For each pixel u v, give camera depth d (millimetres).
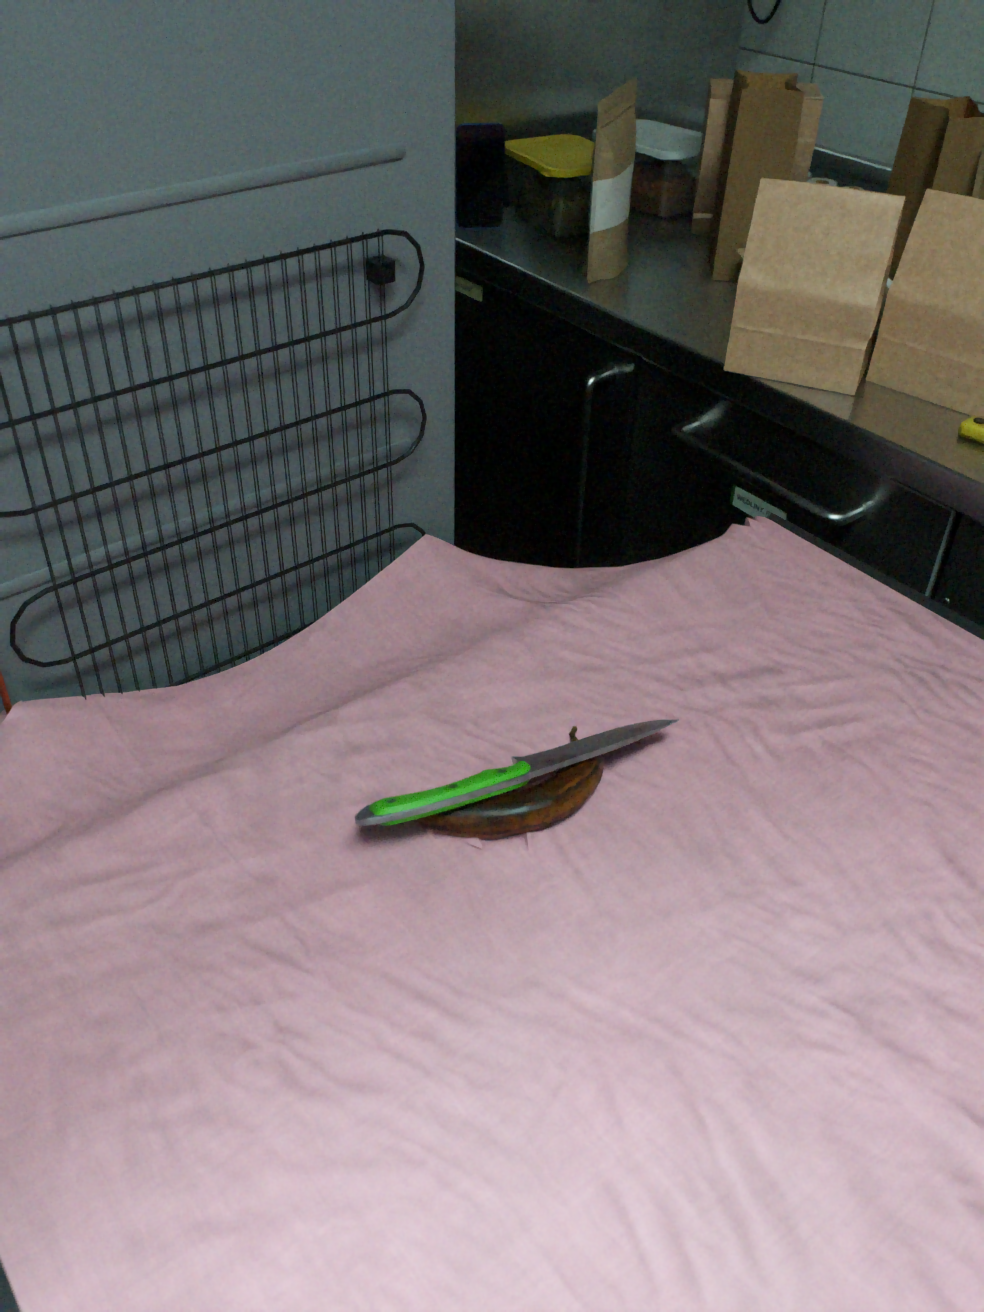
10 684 951
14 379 827
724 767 896
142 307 864
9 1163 631
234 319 898
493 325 1715
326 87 874
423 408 1071
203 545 1011
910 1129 659
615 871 809
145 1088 669
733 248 1537
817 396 1280
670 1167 638
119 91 776
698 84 1945
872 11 1778
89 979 727
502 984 731
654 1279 591
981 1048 702
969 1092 679
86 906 774
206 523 999
